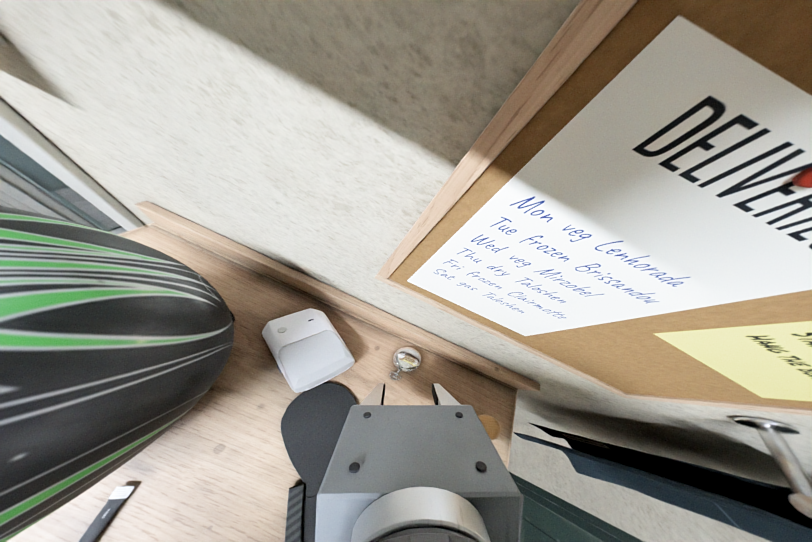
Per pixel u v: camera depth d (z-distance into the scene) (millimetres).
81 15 116
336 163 138
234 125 141
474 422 163
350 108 108
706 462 406
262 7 87
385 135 112
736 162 68
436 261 165
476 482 115
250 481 215
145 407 115
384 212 159
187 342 134
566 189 92
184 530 186
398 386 316
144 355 112
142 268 131
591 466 411
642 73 61
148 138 184
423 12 74
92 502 179
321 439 248
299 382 241
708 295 110
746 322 116
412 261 177
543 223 109
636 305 132
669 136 69
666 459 285
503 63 77
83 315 97
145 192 280
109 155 233
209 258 323
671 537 459
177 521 188
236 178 188
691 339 139
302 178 160
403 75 90
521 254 130
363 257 223
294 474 228
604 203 91
